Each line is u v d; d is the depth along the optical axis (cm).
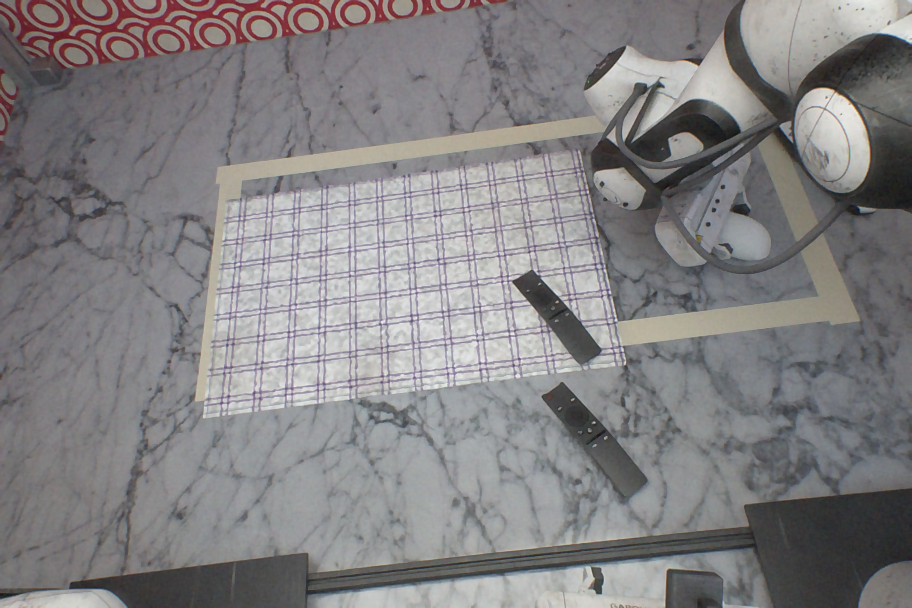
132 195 122.1
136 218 119.4
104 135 130.2
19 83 137.8
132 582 86.8
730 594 80.6
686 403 92.1
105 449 99.0
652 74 81.8
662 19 127.5
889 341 93.0
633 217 107.4
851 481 85.1
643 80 82.2
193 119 129.6
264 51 136.5
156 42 136.7
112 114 132.7
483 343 99.5
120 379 104.3
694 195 93.4
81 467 98.1
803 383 91.6
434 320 102.3
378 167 118.6
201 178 122.2
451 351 99.5
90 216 120.8
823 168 45.2
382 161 119.1
